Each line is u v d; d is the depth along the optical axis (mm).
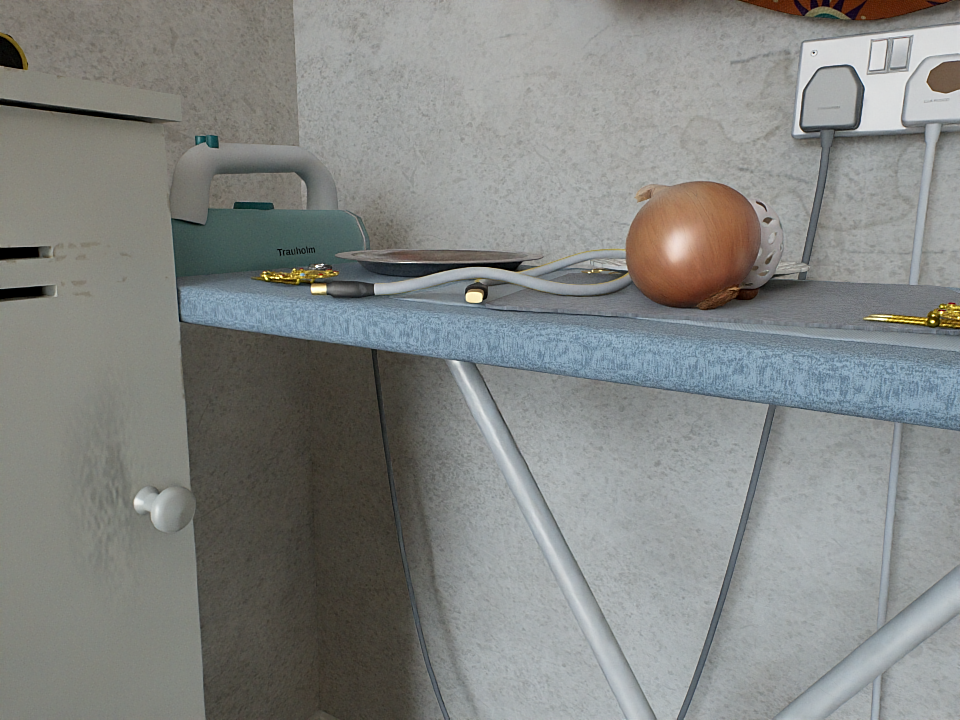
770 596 814
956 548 712
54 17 771
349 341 480
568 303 460
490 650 1037
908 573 737
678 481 848
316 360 1126
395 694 1153
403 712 1150
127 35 838
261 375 1059
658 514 868
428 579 1078
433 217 968
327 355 1112
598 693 953
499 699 1043
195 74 915
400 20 945
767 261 491
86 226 496
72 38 788
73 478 509
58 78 464
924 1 636
